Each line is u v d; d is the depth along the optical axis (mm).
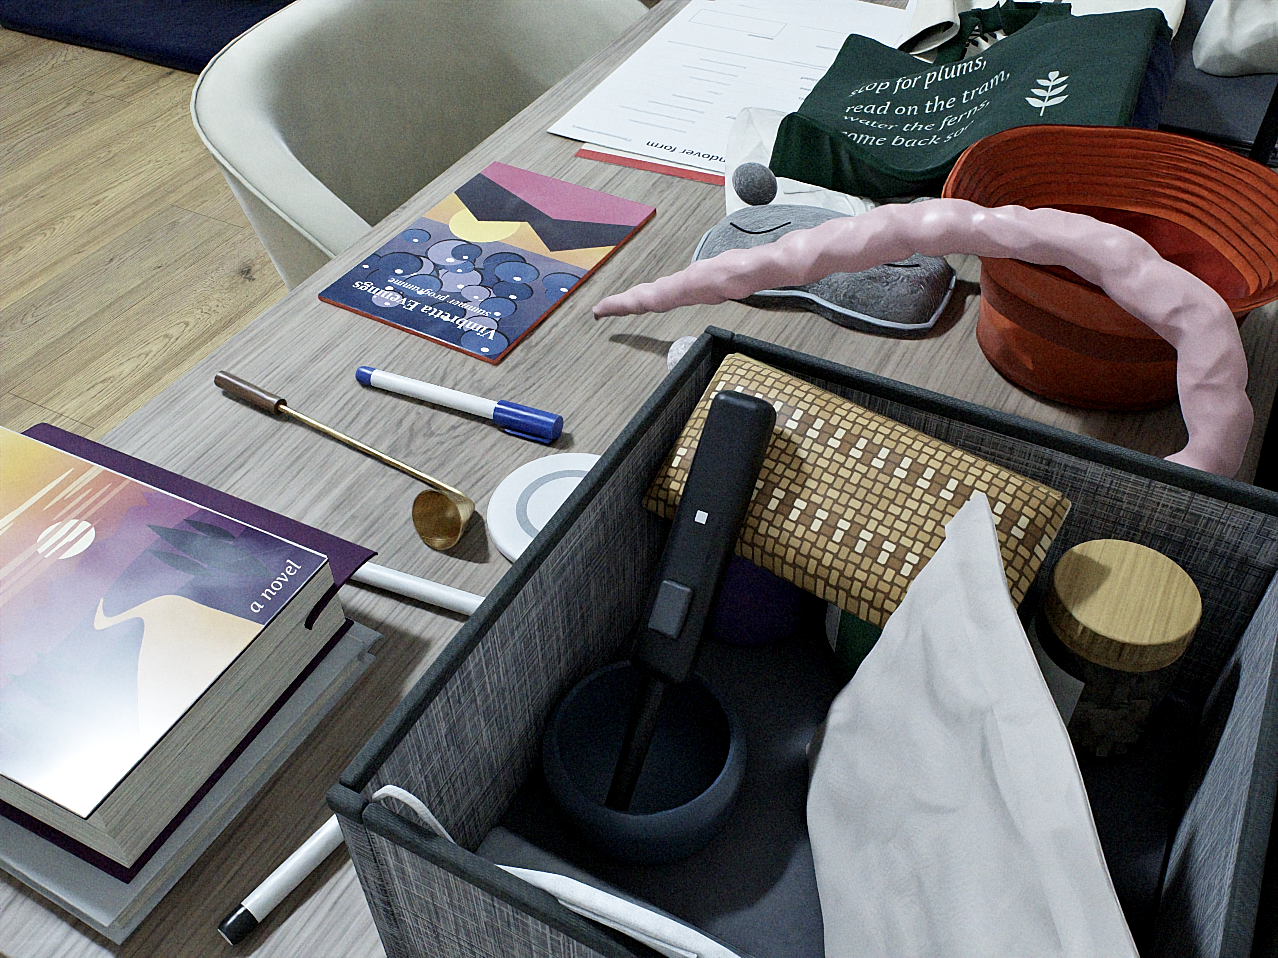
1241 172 695
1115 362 660
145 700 480
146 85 2808
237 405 723
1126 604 474
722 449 478
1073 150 730
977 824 379
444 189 907
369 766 386
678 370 531
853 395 535
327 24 1102
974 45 1054
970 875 375
